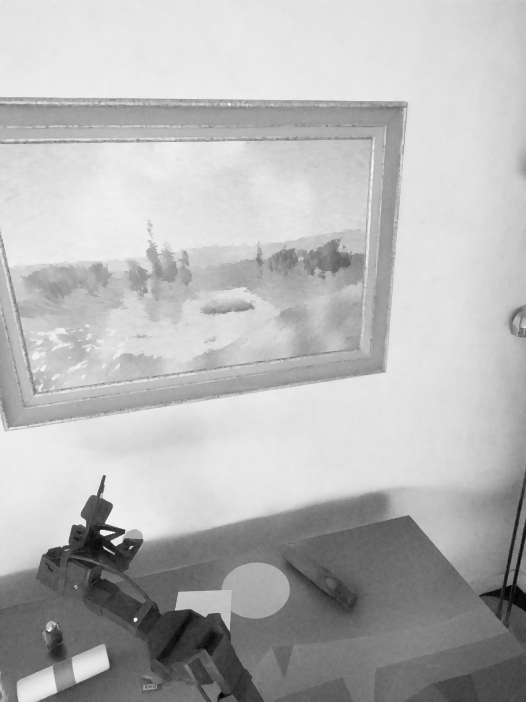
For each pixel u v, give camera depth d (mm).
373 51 1257
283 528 1704
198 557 1637
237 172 1211
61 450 1369
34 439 1335
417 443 1757
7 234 1110
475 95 1379
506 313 1677
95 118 1065
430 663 1118
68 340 1234
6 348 1181
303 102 1169
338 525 1777
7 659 1157
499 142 1451
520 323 1592
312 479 1669
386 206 1342
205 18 1123
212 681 716
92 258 1182
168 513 1543
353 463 1699
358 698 1049
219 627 739
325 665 1121
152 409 1409
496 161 1469
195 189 1196
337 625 1218
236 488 1589
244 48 1167
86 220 1148
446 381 1700
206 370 1369
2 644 1195
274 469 1608
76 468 1400
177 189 1183
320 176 1276
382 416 1668
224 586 1343
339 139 1253
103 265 1195
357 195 1325
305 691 1066
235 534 1651
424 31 1278
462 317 1627
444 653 1140
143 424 1416
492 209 1521
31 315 1186
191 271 1264
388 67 1282
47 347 1224
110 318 1245
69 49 1067
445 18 1283
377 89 1292
